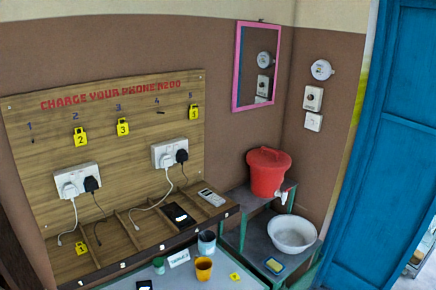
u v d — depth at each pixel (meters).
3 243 0.522
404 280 1.778
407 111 1.109
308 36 1.217
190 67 0.953
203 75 0.987
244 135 1.294
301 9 1.201
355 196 1.410
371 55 1.096
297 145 1.443
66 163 0.747
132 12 0.737
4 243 0.531
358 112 1.191
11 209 0.668
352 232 1.504
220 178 1.285
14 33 0.538
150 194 1.013
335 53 1.132
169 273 1.098
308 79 1.285
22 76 0.591
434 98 0.989
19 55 0.567
